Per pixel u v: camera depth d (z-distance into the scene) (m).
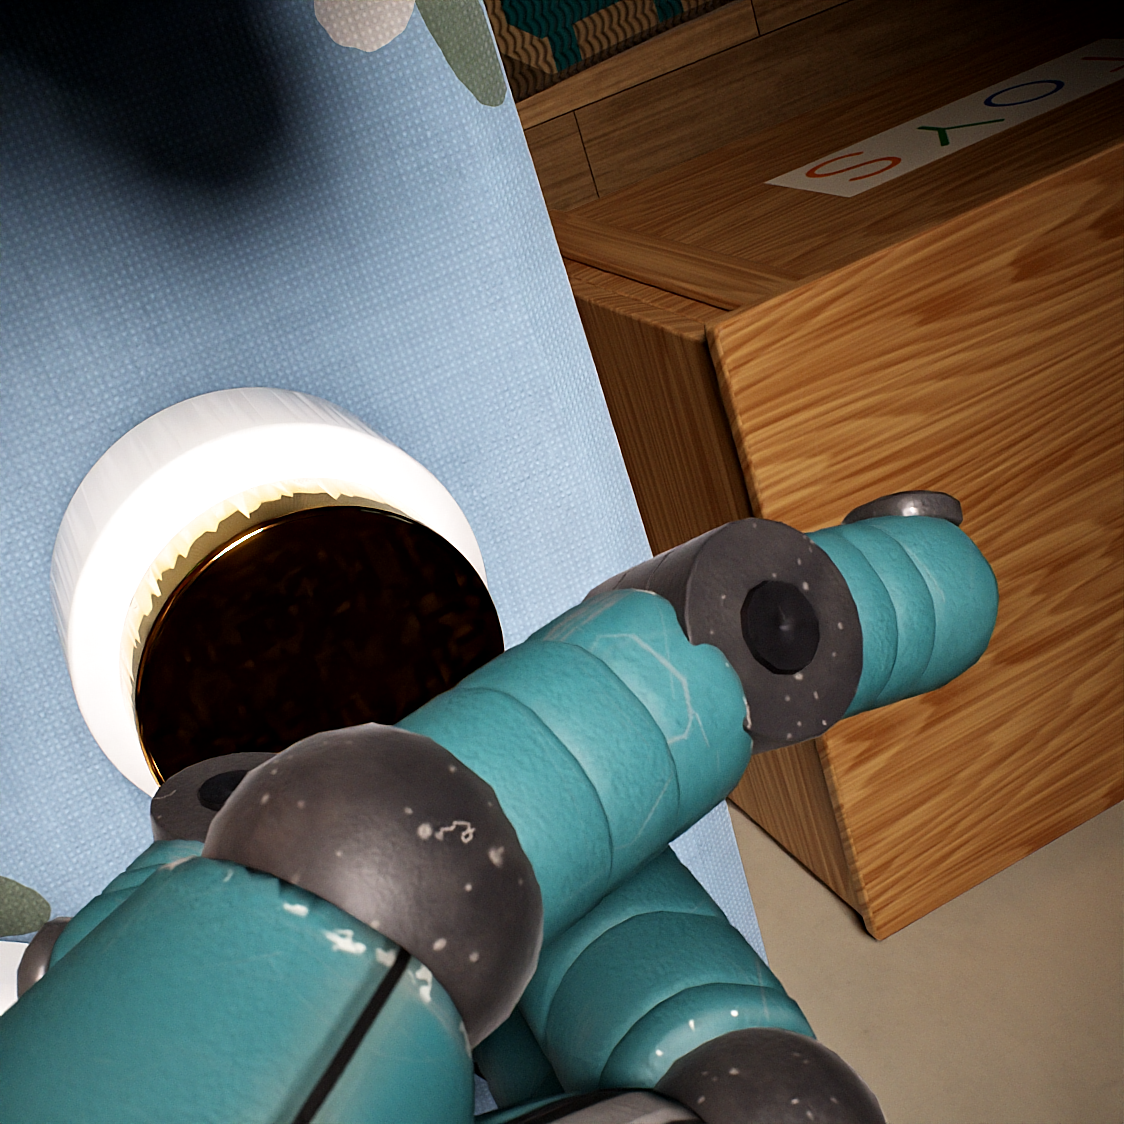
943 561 0.106
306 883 0.075
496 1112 0.077
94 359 0.230
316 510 0.198
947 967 0.963
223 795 0.111
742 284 0.874
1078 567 0.938
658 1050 0.086
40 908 0.252
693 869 0.303
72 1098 0.065
